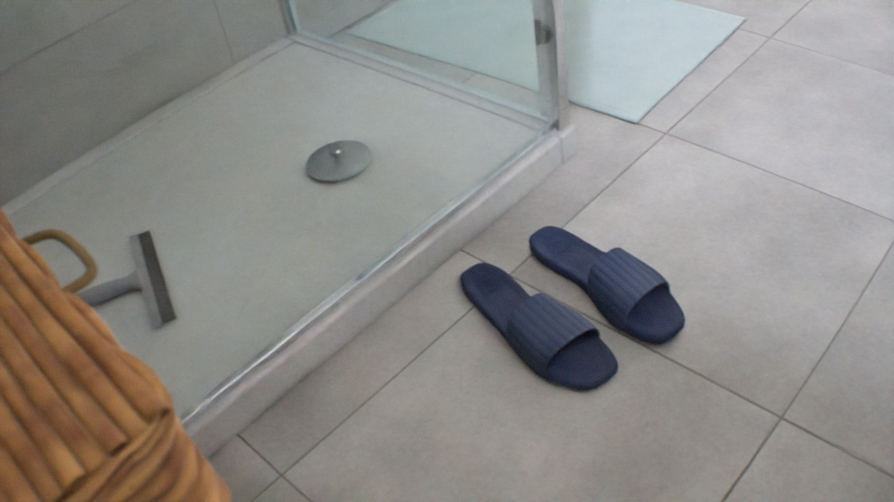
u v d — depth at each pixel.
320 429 1.035
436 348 1.114
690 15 1.733
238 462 1.011
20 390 0.389
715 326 1.069
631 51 1.641
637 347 1.063
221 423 1.011
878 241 1.140
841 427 0.917
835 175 1.268
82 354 0.400
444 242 1.216
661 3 1.794
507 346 1.098
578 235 1.247
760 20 1.696
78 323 0.420
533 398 1.026
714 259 1.165
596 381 1.007
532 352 1.036
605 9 1.803
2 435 0.364
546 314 1.054
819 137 1.351
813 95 1.451
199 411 0.993
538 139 1.328
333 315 1.102
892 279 1.080
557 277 1.185
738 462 0.908
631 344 1.069
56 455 0.351
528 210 1.309
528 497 0.918
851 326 1.030
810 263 1.129
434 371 1.083
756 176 1.294
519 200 1.326
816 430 0.920
